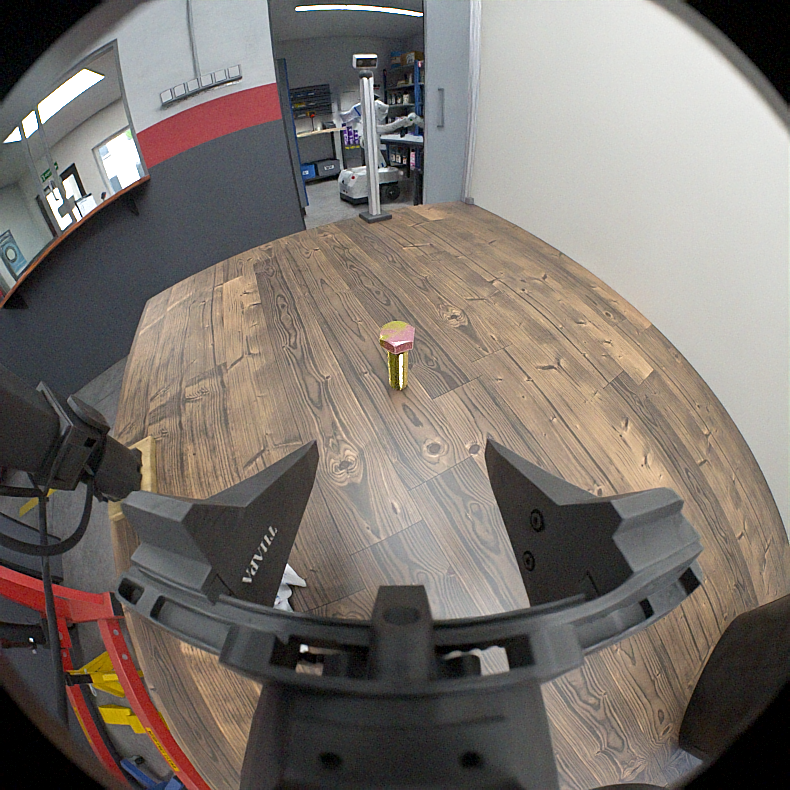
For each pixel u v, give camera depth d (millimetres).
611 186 295
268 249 498
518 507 89
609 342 320
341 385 287
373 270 416
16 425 56
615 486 209
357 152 3556
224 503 69
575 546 57
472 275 404
